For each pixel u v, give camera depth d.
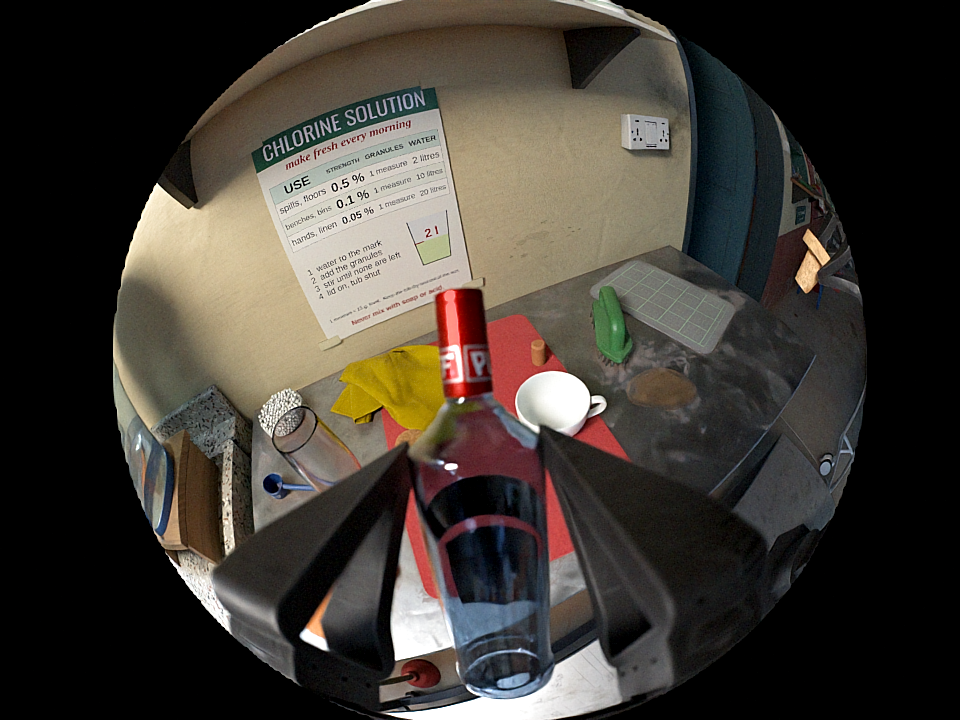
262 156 0.336
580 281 0.740
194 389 0.485
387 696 0.596
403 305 0.617
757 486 0.436
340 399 0.573
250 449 0.562
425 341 0.659
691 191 0.745
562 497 0.084
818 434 0.998
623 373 0.533
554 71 0.429
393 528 0.082
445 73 0.378
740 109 0.876
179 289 0.372
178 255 0.339
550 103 0.474
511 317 0.669
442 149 0.465
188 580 0.257
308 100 0.317
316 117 0.341
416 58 0.341
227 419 0.545
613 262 0.791
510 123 0.479
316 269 0.497
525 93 0.447
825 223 0.136
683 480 0.382
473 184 0.531
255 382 0.559
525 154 0.529
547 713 0.232
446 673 0.704
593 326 0.609
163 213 0.268
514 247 0.648
